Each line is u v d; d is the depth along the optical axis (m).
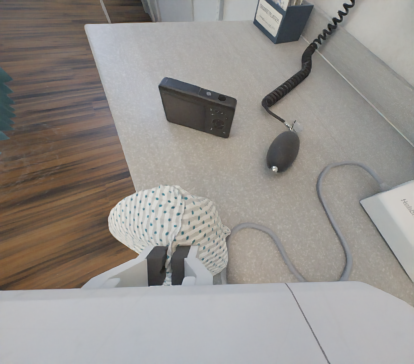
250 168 0.244
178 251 0.098
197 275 0.075
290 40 0.426
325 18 0.391
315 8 0.402
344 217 0.237
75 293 0.055
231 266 0.184
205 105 0.209
